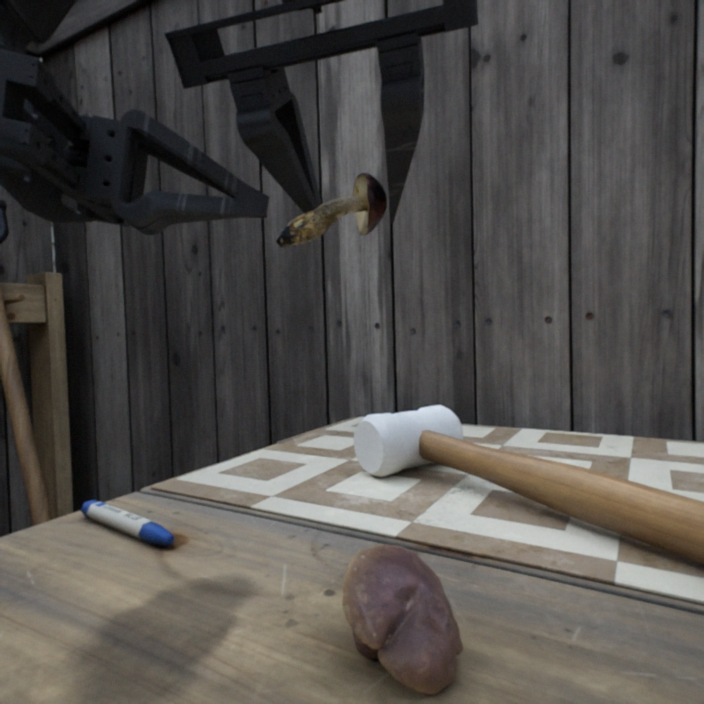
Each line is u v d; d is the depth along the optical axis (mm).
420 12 228
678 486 427
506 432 657
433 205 805
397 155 266
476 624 240
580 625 238
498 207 754
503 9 738
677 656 216
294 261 950
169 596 274
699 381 639
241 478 483
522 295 742
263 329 997
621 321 680
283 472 499
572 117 700
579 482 334
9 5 243
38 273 1211
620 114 671
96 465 1297
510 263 749
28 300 1167
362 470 498
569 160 712
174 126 1094
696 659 214
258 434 1017
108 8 1157
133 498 441
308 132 920
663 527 289
